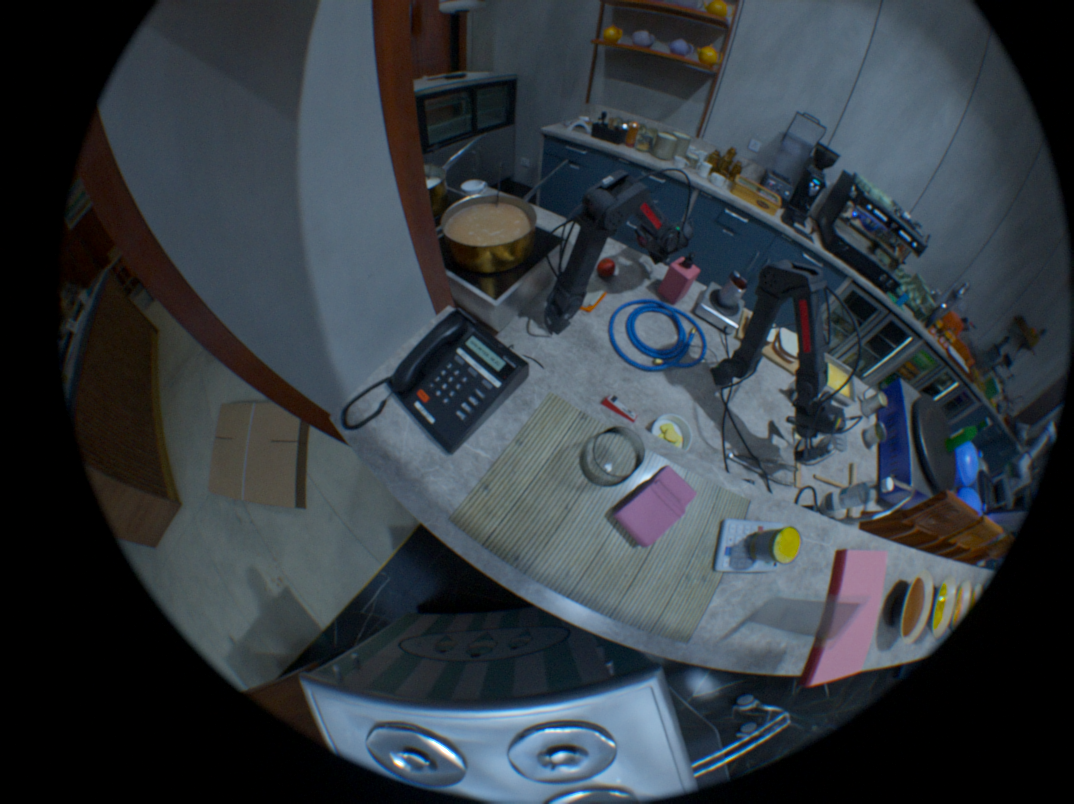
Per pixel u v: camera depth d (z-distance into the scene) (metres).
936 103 0.569
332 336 0.381
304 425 1.211
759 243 1.685
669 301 0.921
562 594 0.297
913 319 1.144
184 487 0.580
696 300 0.944
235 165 0.153
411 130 0.338
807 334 0.456
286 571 0.645
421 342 0.477
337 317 0.378
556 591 0.299
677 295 0.882
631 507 0.374
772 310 0.534
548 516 0.383
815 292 0.442
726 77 1.533
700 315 0.883
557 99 2.383
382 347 0.502
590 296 0.879
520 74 2.361
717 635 0.231
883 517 0.346
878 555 0.239
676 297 0.889
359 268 0.382
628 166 1.897
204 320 0.171
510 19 1.955
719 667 0.182
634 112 2.120
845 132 1.235
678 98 1.847
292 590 0.583
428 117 3.734
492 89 2.627
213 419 1.008
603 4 1.535
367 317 0.438
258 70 0.120
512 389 0.501
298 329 0.315
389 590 0.798
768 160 1.755
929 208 1.007
